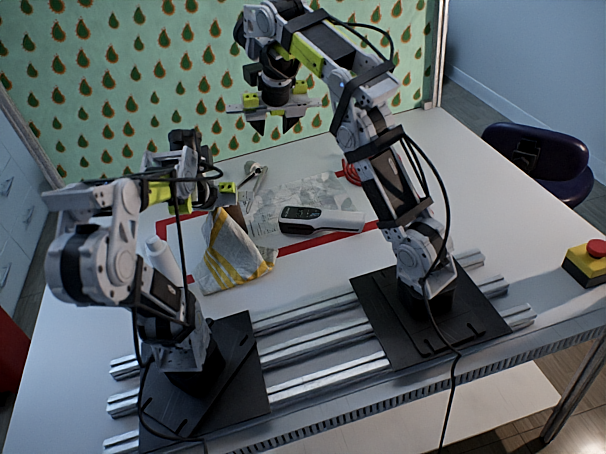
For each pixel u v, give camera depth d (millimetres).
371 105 605
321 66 635
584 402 1406
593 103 2116
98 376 846
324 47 638
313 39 646
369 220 1068
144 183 520
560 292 824
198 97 1244
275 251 1025
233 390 738
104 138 1250
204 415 705
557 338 757
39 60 1078
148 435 701
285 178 1265
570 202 1471
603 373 1467
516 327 772
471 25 2922
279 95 819
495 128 1396
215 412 713
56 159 1252
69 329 951
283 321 846
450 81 3322
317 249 1019
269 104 841
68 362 883
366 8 1205
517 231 961
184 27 1117
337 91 624
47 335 948
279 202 1181
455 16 3078
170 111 1249
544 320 784
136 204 514
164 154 714
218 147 1363
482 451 1346
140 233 1175
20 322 2093
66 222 494
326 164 1287
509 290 846
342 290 875
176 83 1203
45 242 2563
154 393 747
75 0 1018
